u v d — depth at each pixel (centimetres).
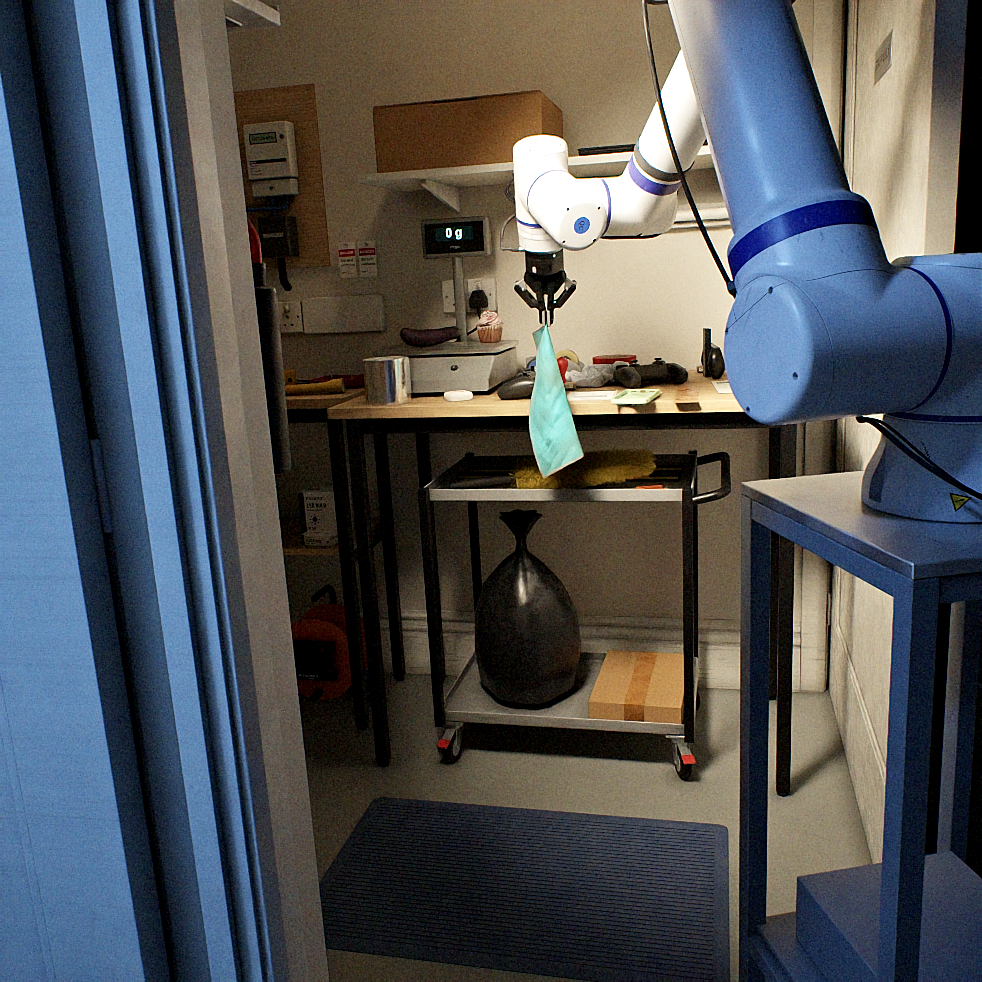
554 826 204.1
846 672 224.0
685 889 181.0
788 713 206.3
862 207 98.5
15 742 92.2
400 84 250.2
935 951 117.8
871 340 93.8
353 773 231.4
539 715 231.8
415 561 281.2
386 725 232.2
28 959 99.7
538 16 238.5
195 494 87.1
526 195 169.9
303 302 266.7
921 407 102.7
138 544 89.8
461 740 244.8
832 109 226.8
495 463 255.3
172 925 99.8
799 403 94.8
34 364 82.3
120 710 92.2
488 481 225.9
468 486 227.4
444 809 212.8
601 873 187.2
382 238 260.9
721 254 241.5
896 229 165.0
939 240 137.6
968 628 134.3
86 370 87.4
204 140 84.5
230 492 89.1
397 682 282.2
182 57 81.1
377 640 226.1
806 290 93.9
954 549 93.4
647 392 203.1
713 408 192.0
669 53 233.5
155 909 97.9
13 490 85.6
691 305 246.1
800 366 92.8
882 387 96.5
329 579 289.3
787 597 200.5
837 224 96.5
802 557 253.2
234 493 89.8
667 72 234.6
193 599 89.8
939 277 99.0
